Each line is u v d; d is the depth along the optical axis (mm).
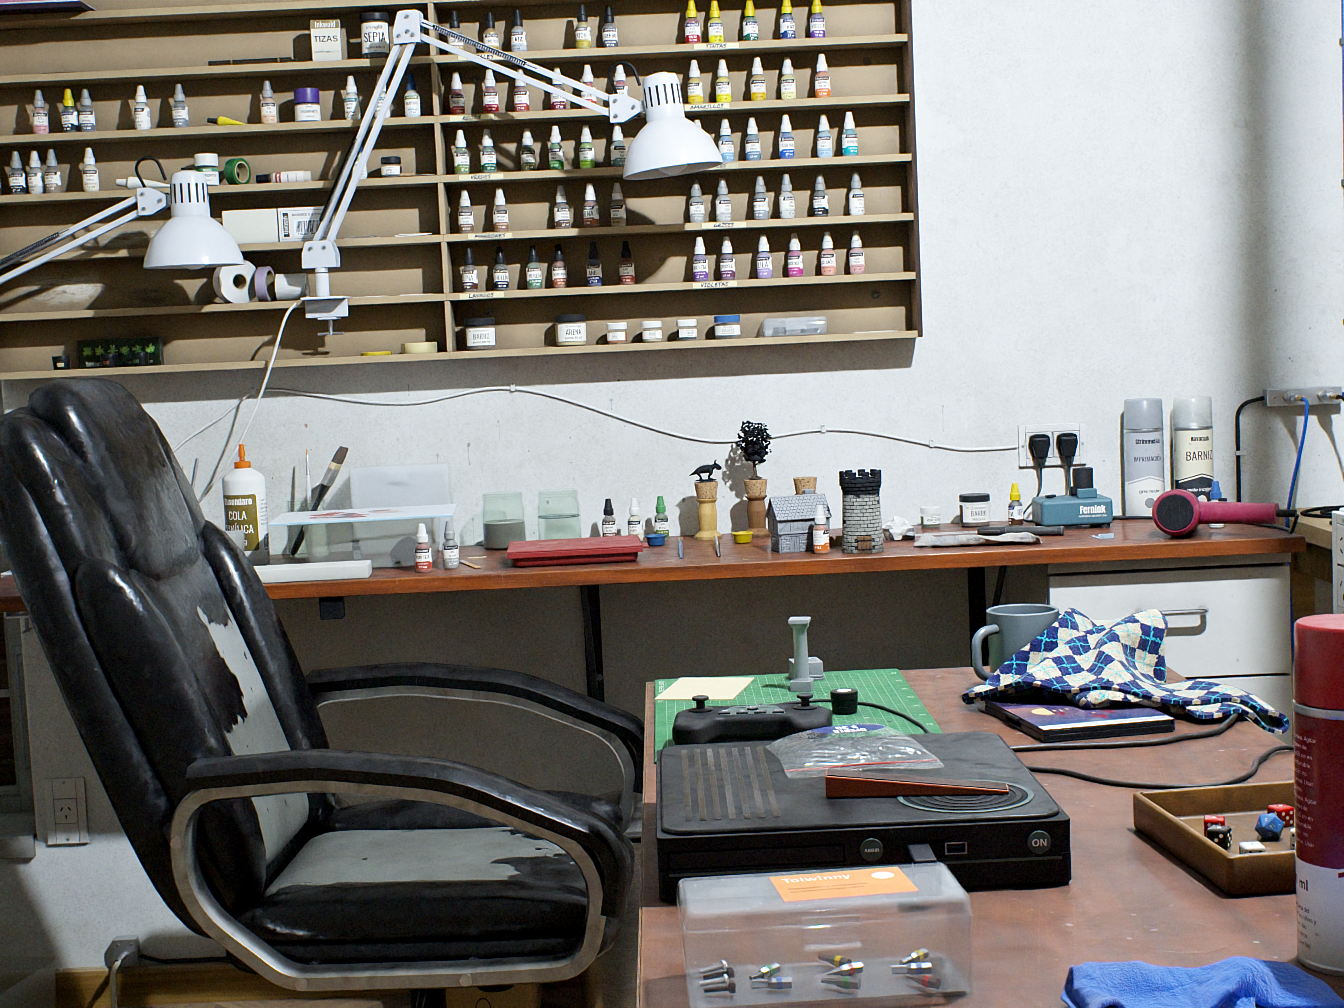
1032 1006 1177
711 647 3416
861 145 3331
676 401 3375
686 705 2151
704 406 3376
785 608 3410
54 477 2378
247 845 2419
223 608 2708
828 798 1496
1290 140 3339
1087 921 1336
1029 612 2183
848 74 3320
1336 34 3323
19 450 2370
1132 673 2004
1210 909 1350
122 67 3314
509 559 3149
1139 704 1990
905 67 3285
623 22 3310
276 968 2332
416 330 3357
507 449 3382
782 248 3347
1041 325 3366
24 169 3329
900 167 3335
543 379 3371
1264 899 1366
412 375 3369
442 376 3370
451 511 3106
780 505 3070
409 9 3290
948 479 3390
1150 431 3305
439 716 3425
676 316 3357
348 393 3372
